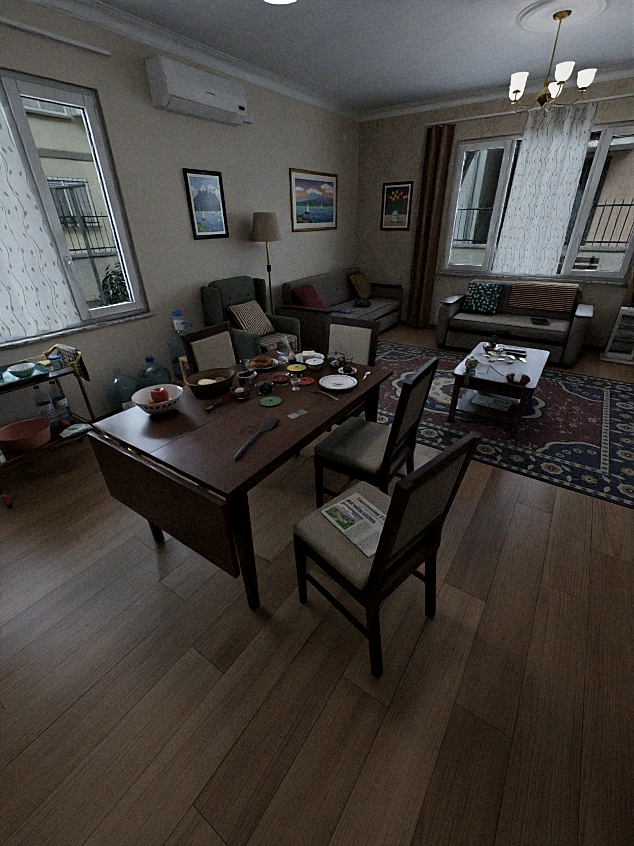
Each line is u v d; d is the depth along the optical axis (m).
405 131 4.848
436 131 4.578
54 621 1.622
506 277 4.863
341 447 1.933
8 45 2.160
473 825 1.058
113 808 1.102
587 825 1.054
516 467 2.546
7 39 2.150
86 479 2.516
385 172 5.188
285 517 2.162
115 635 1.563
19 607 1.684
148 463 1.402
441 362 4.391
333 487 2.395
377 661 1.358
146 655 1.488
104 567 1.871
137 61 2.720
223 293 3.627
